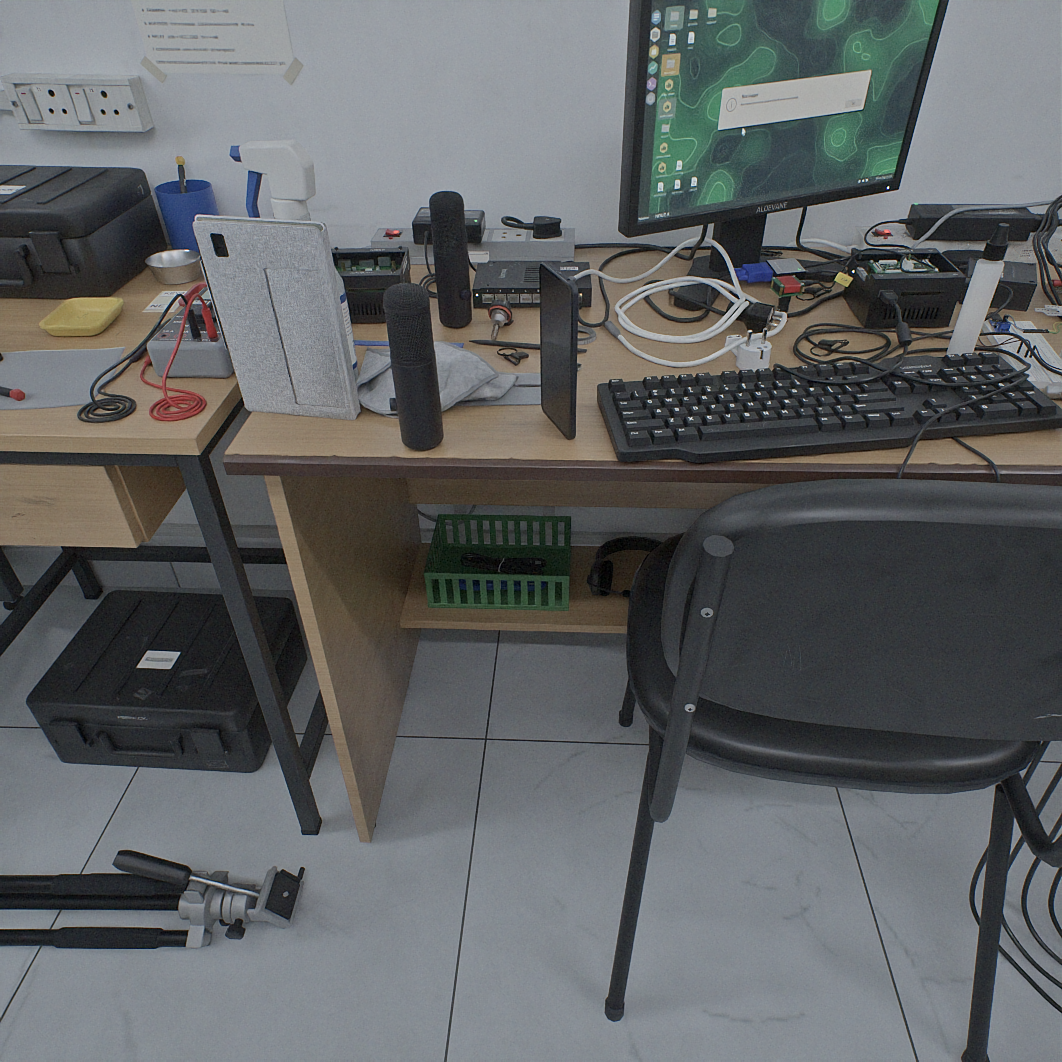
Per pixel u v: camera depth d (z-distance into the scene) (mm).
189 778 1403
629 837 1298
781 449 781
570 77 1161
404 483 1477
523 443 821
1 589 1714
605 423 839
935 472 776
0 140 1260
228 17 1142
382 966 1149
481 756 1426
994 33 1108
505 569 1519
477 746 1443
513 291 1083
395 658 1433
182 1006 1116
